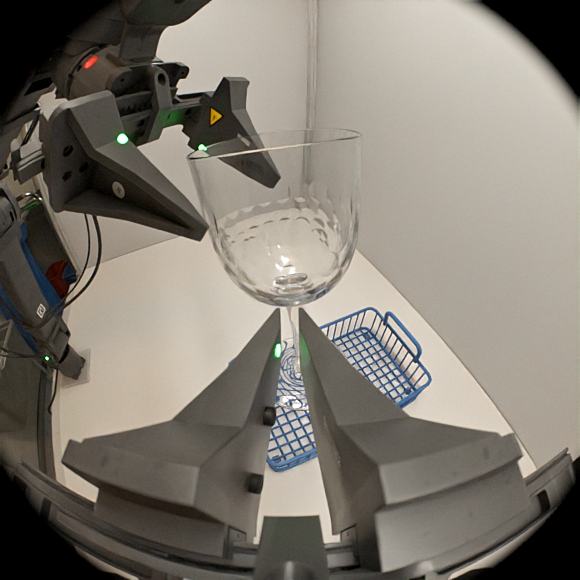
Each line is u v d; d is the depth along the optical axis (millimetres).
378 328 490
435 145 376
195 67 466
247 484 52
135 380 433
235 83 131
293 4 407
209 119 148
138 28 69
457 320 458
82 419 353
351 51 431
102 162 76
